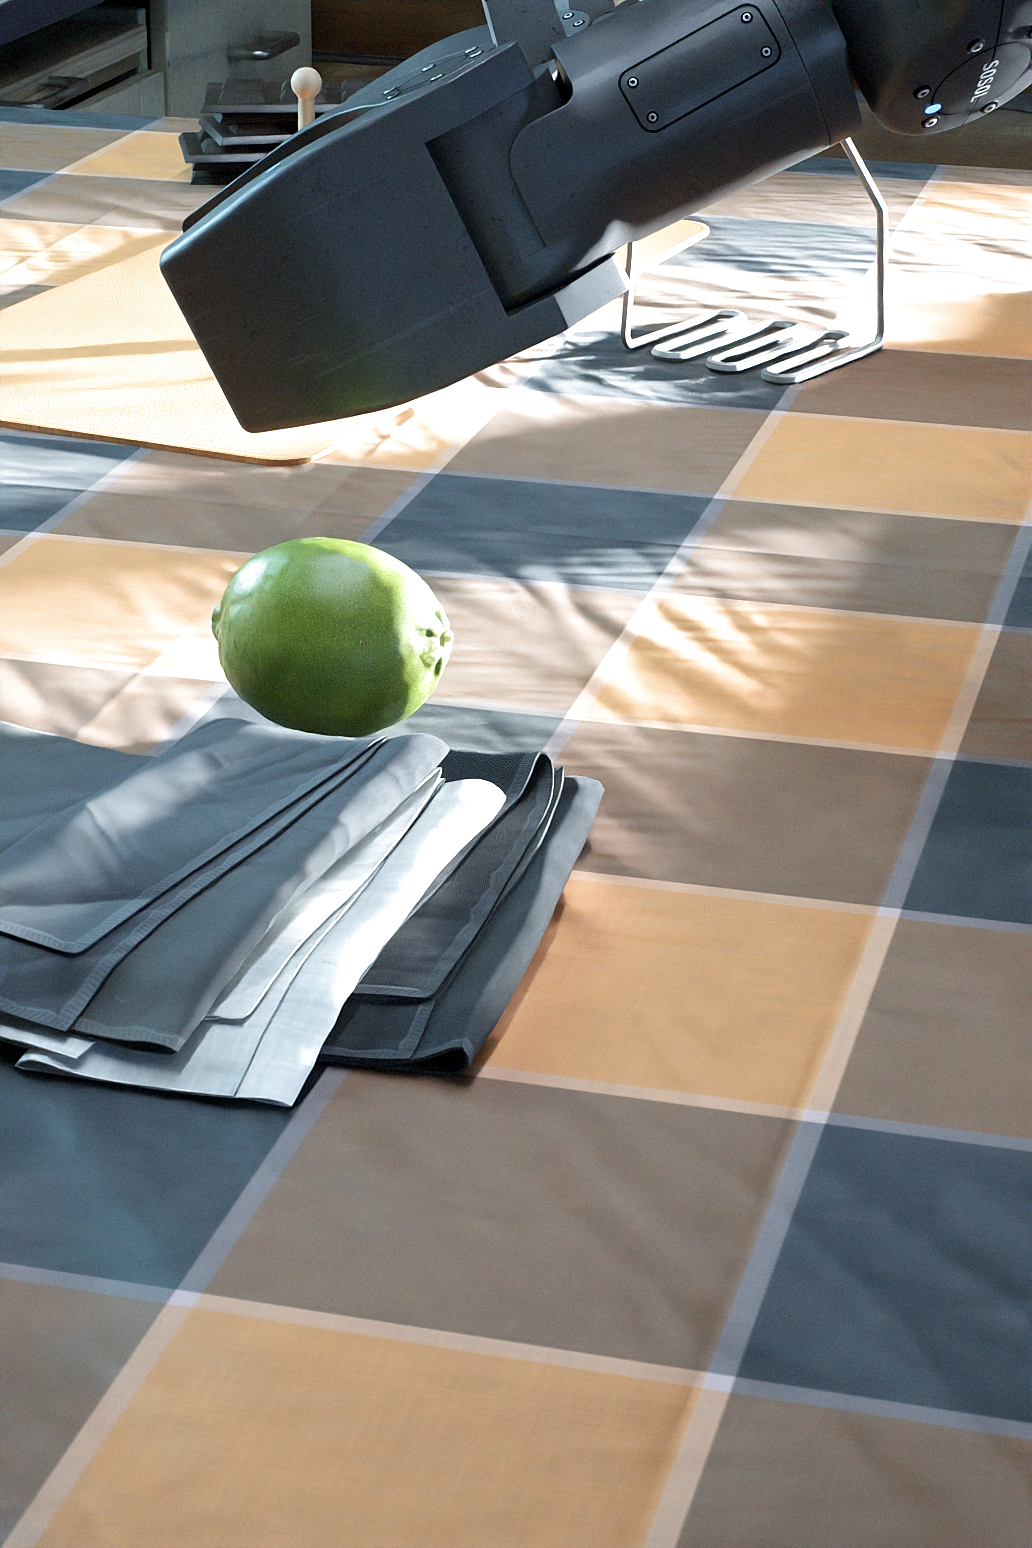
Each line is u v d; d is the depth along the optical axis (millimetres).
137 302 1334
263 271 924
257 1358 600
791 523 1072
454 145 919
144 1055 704
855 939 771
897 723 903
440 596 1001
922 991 745
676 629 974
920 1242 640
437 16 2946
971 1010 736
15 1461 568
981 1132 683
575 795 827
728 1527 552
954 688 929
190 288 932
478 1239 640
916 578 1020
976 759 879
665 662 948
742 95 921
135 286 1360
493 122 919
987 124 2864
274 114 1556
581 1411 584
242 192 925
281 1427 579
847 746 887
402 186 917
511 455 1143
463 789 812
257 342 934
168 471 1121
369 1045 710
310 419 942
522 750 882
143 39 2531
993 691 927
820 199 1541
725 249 1442
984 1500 560
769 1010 736
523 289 934
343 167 914
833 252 1439
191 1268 629
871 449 1153
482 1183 661
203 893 751
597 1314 615
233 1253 635
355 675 859
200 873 760
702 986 747
